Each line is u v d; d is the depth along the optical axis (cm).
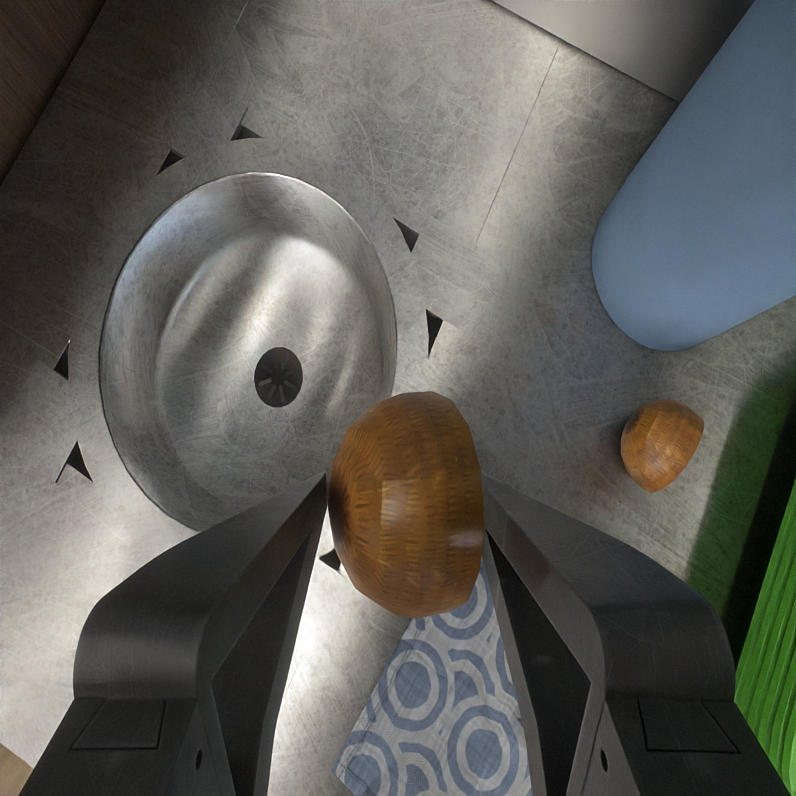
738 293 26.5
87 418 35.9
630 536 34.1
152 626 6.9
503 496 11.9
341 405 45.4
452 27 40.3
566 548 8.9
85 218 38.5
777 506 34.2
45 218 38.5
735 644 33.0
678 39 35.1
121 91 40.0
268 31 40.6
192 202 39.2
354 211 37.9
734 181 22.3
